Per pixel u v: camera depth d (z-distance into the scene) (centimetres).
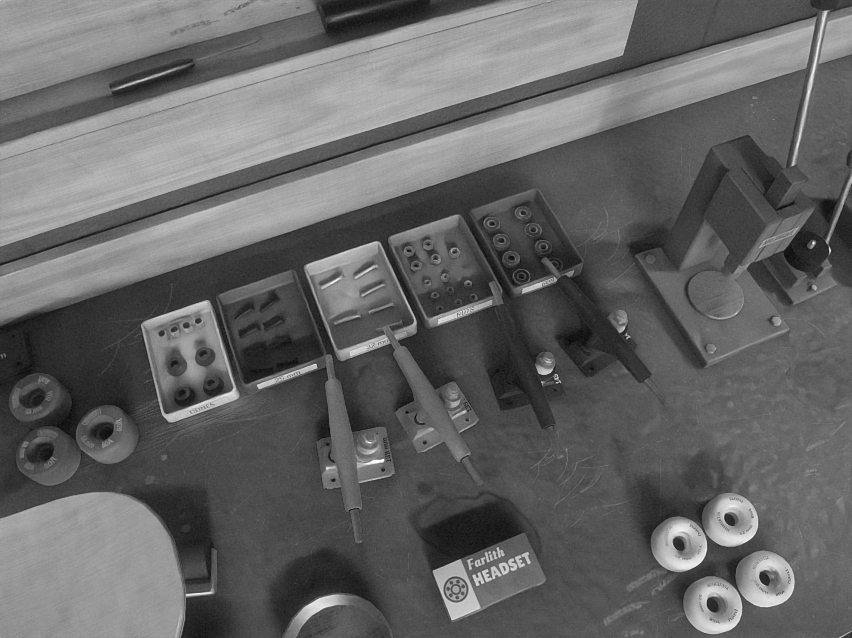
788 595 65.9
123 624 52.5
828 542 71.2
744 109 101.7
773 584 67.3
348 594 66.8
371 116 79.2
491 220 90.5
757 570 67.1
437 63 76.4
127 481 75.0
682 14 88.7
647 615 68.0
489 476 75.1
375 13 62.2
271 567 70.6
